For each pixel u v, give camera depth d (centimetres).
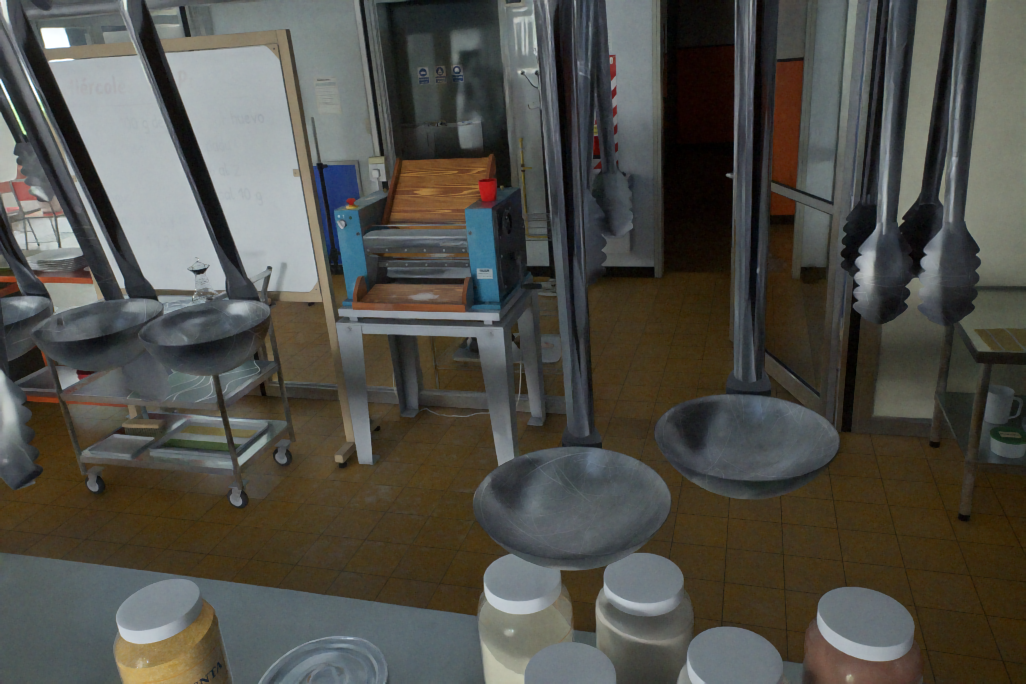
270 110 333.2
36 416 462.7
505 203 334.7
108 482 383.1
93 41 538.1
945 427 359.8
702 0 1127.0
